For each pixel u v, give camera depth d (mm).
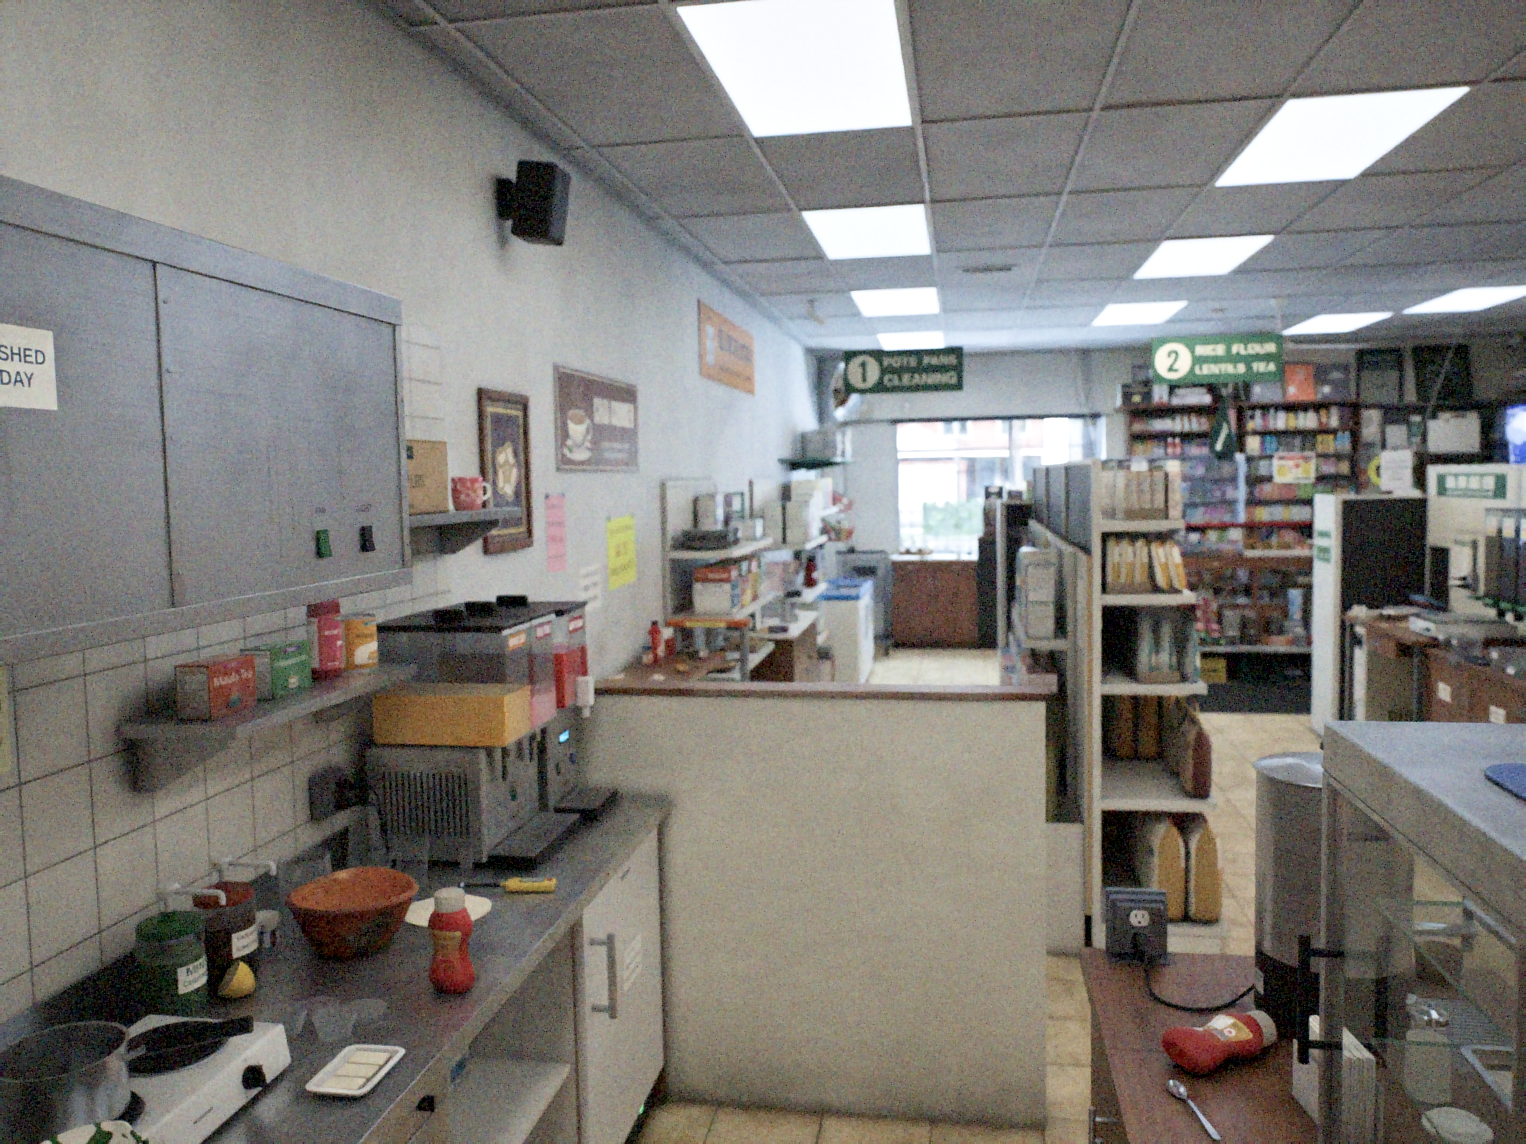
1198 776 4230
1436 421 11127
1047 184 5037
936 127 4171
